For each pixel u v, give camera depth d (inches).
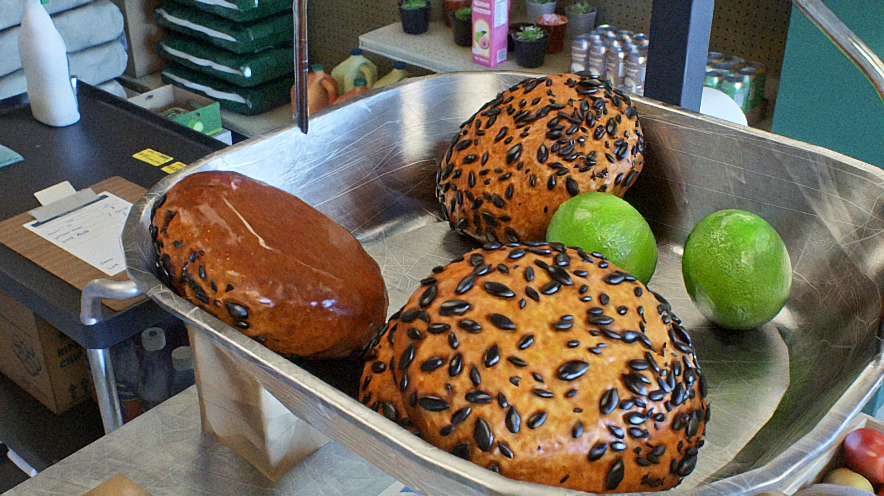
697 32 26.11
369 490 40.87
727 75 91.45
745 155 21.46
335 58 149.79
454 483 13.58
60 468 41.97
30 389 66.99
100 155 66.93
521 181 21.22
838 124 85.27
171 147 67.99
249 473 41.71
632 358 13.91
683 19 25.78
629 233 19.57
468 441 13.09
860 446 42.37
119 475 40.22
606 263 15.05
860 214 19.70
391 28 119.48
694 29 25.92
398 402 15.51
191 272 16.40
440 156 23.97
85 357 61.87
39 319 61.98
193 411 45.10
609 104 21.70
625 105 21.83
